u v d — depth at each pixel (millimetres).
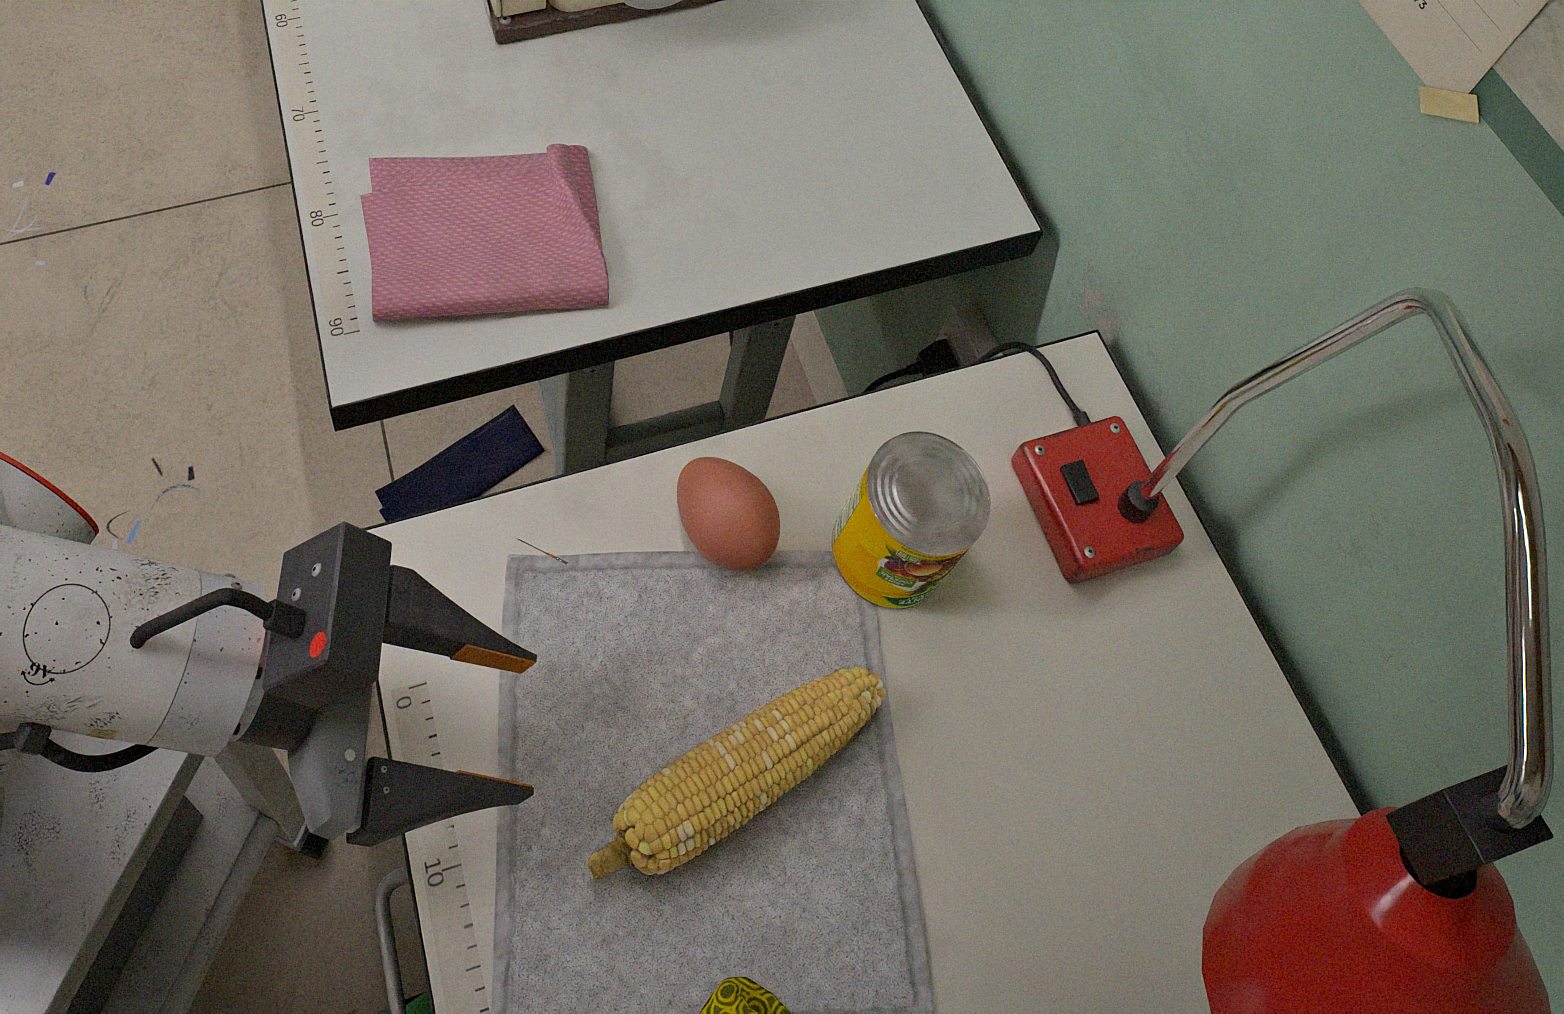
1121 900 810
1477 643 753
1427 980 471
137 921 1194
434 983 766
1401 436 780
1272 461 898
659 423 1396
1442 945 470
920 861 816
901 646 892
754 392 1368
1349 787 884
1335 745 890
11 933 926
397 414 1006
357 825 680
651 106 1152
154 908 1226
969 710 870
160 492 1681
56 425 1726
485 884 796
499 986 764
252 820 1278
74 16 2133
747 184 1109
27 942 924
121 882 952
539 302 1014
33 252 1875
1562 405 669
